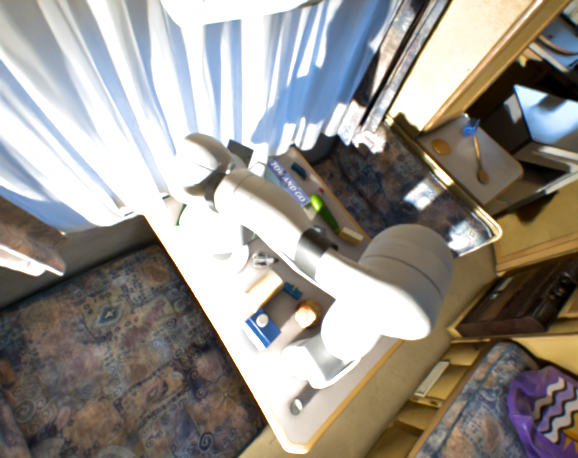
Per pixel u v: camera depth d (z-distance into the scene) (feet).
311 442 2.655
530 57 6.294
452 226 4.068
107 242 3.444
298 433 2.653
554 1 3.090
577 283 4.956
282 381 2.792
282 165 3.982
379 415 5.011
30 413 2.924
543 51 6.105
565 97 6.224
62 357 3.154
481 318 5.308
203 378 3.393
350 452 4.676
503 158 4.684
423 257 0.864
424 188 4.179
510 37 3.116
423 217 4.367
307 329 3.063
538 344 4.452
